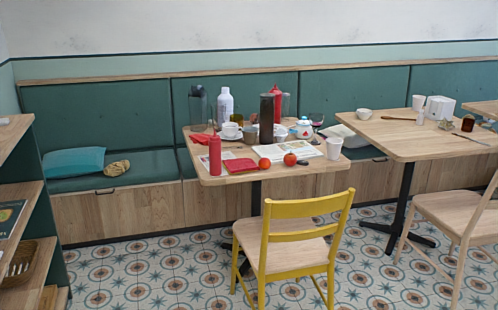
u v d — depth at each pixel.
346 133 2.611
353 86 2.794
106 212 2.292
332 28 2.655
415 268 2.216
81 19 2.258
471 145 1.939
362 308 1.944
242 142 1.979
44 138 2.393
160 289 2.067
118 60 2.399
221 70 2.543
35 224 1.789
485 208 1.640
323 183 2.598
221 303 1.976
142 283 2.108
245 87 2.600
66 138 2.425
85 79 2.331
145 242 2.442
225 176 1.630
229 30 2.491
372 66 2.793
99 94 2.387
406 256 2.313
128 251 2.360
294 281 2.120
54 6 2.198
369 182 2.693
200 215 2.462
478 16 2.896
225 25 2.472
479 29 2.944
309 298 2.006
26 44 2.240
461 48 2.973
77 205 2.229
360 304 1.968
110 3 2.261
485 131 2.123
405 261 2.272
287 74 2.643
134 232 2.394
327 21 2.626
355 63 2.760
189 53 2.488
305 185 2.569
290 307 1.950
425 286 2.085
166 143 2.594
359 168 2.622
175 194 2.357
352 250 2.366
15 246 1.295
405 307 1.950
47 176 2.134
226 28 2.481
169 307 1.951
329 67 2.691
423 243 2.395
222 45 2.519
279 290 2.058
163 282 2.115
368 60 2.821
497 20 2.951
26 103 2.303
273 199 2.551
